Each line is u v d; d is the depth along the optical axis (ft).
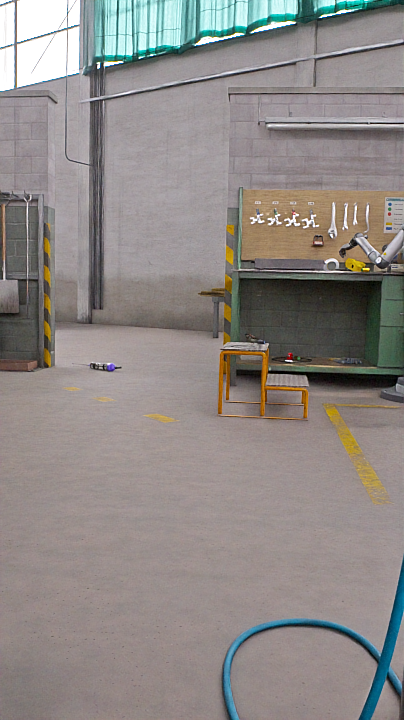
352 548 6.045
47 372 17.922
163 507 7.081
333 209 17.382
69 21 41.529
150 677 3.951
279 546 6.062
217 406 13.301
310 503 7.321
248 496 7.526
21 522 6.518
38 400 13.510
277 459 9.214
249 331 18.210
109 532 6.315
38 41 43.226
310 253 17.703
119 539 6.145
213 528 6.489
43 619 4.616
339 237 17.573
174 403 13.535
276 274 15.794
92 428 10.959
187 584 5.235
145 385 15.945
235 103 17.531
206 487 7.835
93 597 4.972
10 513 6.767
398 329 15.652
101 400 13.681
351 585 5.272
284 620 4.602
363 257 17.567
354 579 5.385
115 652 4.218
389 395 14.471
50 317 19.008
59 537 6.154
